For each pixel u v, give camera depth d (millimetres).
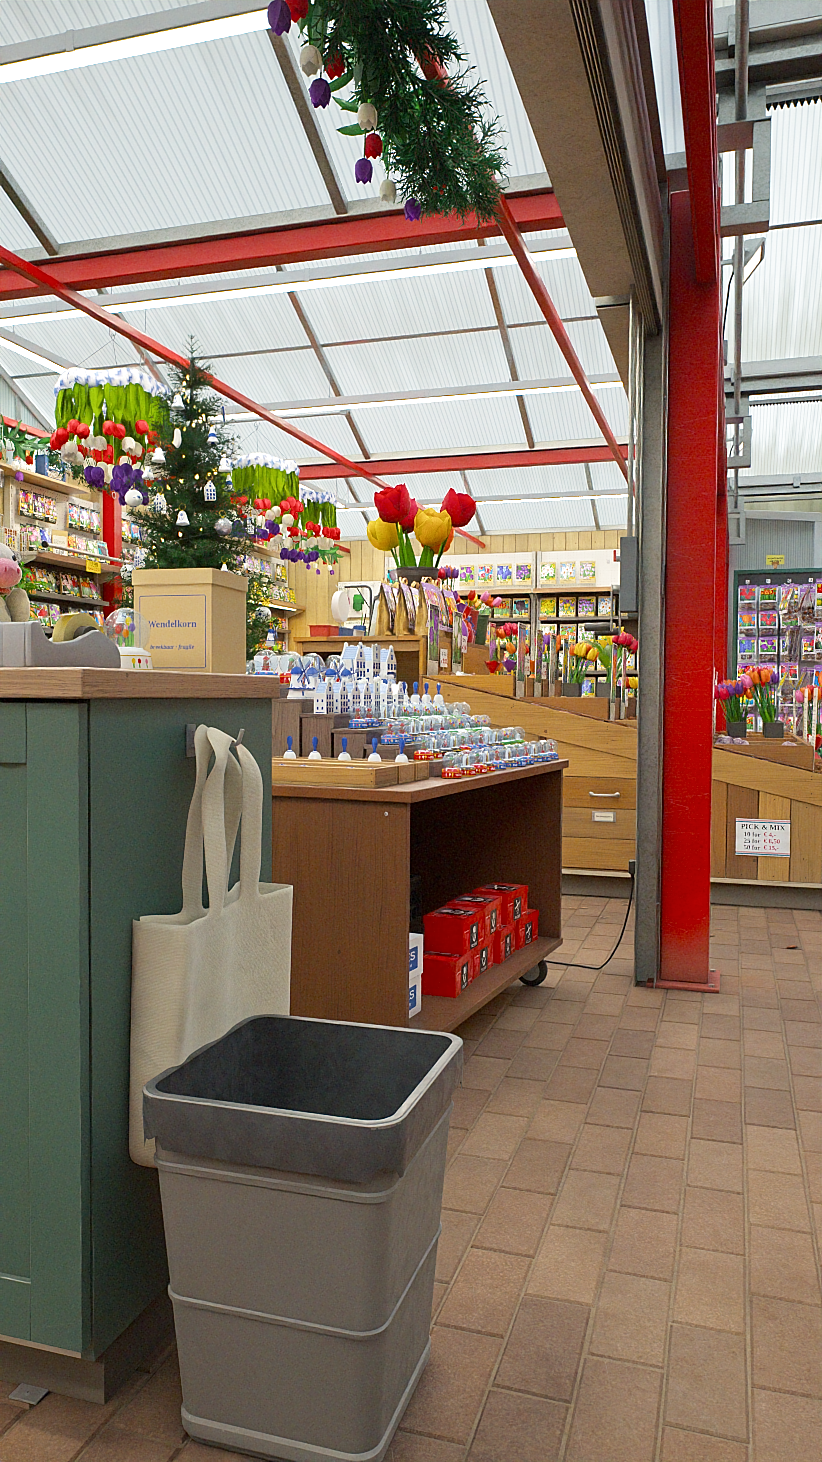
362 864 2110
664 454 3124
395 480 9447
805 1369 1334
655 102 2642
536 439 6463
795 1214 1733
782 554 9475
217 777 1333
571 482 9120
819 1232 1675
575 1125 2088
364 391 6283
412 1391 1260
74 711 1158
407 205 2478
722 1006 2895
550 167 2356
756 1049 2544
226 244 3495
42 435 5759
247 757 1417
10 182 3412
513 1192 1804
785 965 3341
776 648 8930
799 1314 1453
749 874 4239
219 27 2637
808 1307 1470
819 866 4157
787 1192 1810
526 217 3188
